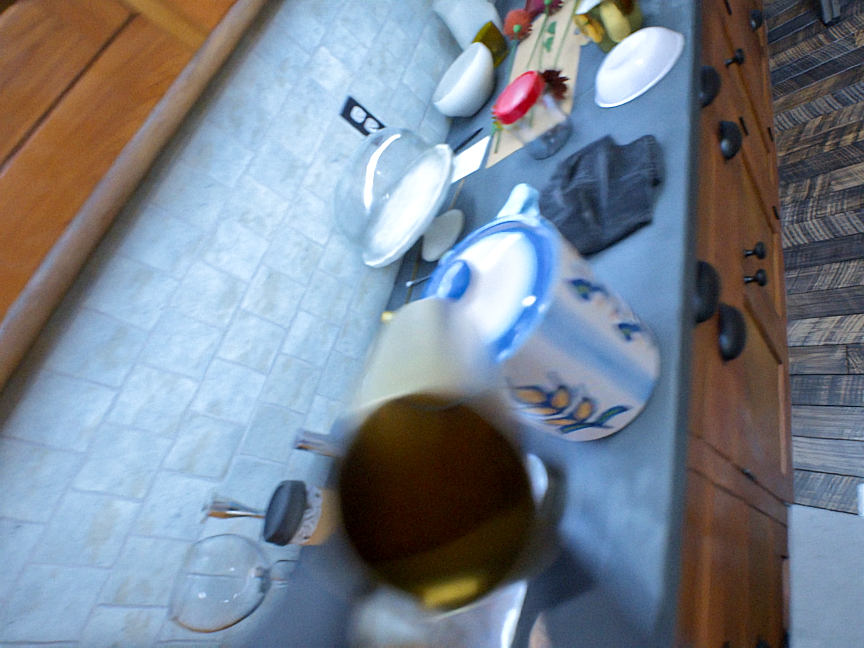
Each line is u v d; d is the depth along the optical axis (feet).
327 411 2.550
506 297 0.907
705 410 1.514
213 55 1.987
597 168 1.640
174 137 2.116
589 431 1.162
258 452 2.251
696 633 1.257
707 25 2.270
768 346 2.604
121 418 1.859
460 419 0.560
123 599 1.793
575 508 1.184
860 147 3.509
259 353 2.308
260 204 2.391
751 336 2.294
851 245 3.264
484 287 0.969
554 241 0.886
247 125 2.382
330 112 2.771
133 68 1.160
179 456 1.999
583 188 1.618
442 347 0.288
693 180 1.426
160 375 1.979
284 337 2.413
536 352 0.857
